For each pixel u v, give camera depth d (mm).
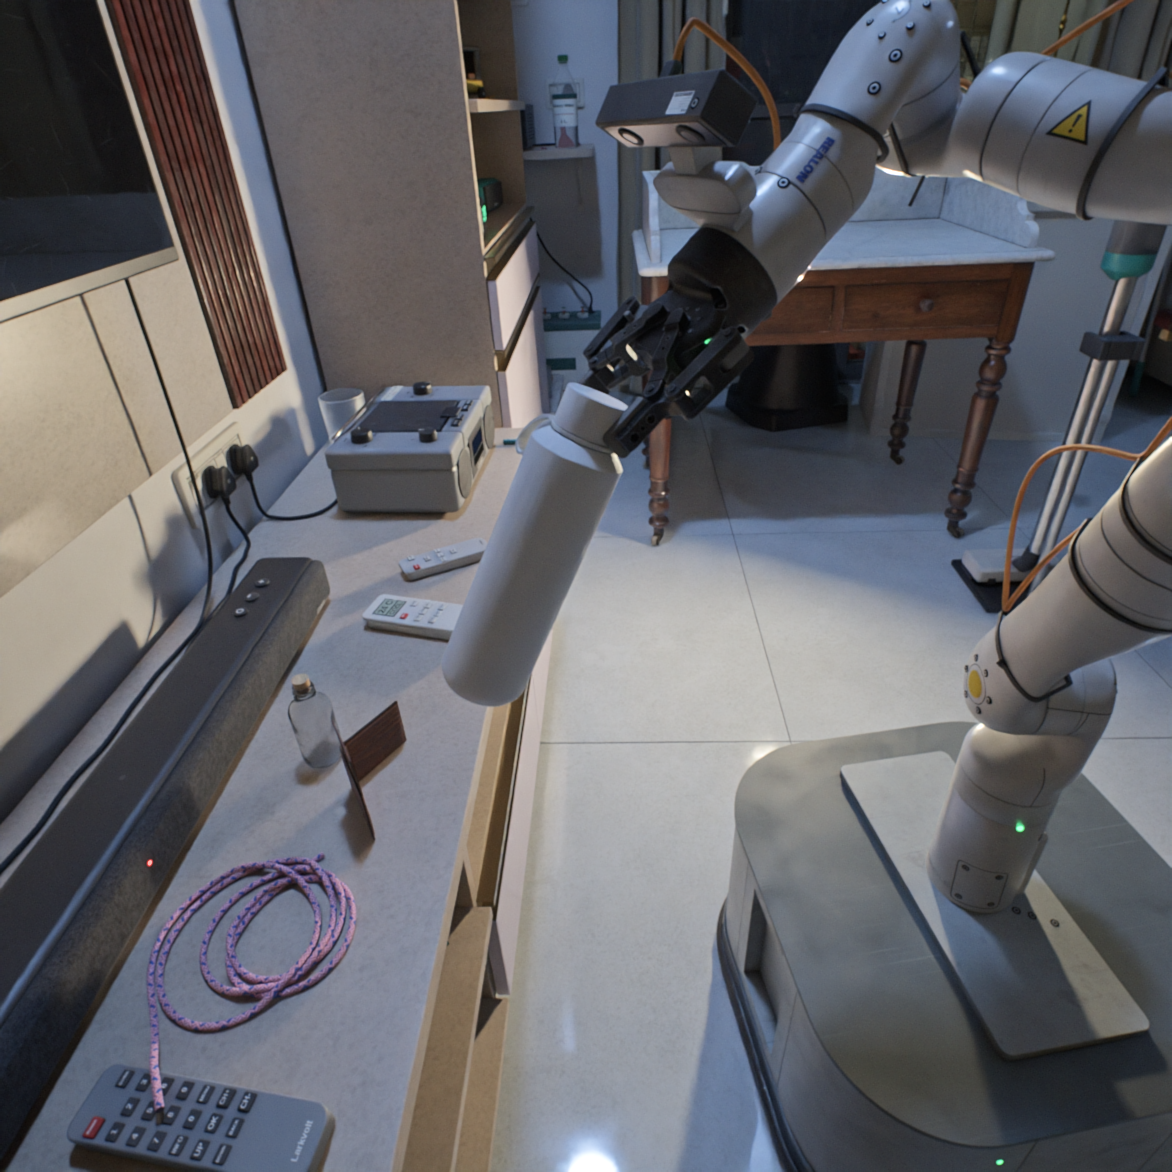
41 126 632
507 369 1428
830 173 469
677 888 1153
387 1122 460
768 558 1968
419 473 1105
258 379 1141
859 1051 680
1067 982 715
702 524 2140
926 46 449
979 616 1715
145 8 878
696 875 1171
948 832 767
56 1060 485
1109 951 749
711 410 2924
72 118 668
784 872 840
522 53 2531
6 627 697
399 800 675
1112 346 1394
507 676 529
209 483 1022
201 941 566
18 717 709
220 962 552
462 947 793
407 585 983
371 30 1130
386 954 552
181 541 976
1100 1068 660
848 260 1616
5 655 695
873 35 463
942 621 1704
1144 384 2976
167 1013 517
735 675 1574
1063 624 544
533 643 526
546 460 475
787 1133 830
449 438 1119
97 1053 501
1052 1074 658
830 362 2670
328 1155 446
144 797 609
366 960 548
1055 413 2504
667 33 2333
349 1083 479
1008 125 426
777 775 961
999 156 437
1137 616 490
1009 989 712
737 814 911
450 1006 741
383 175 1236
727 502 2251
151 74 893
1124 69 2346
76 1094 480
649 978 1036
